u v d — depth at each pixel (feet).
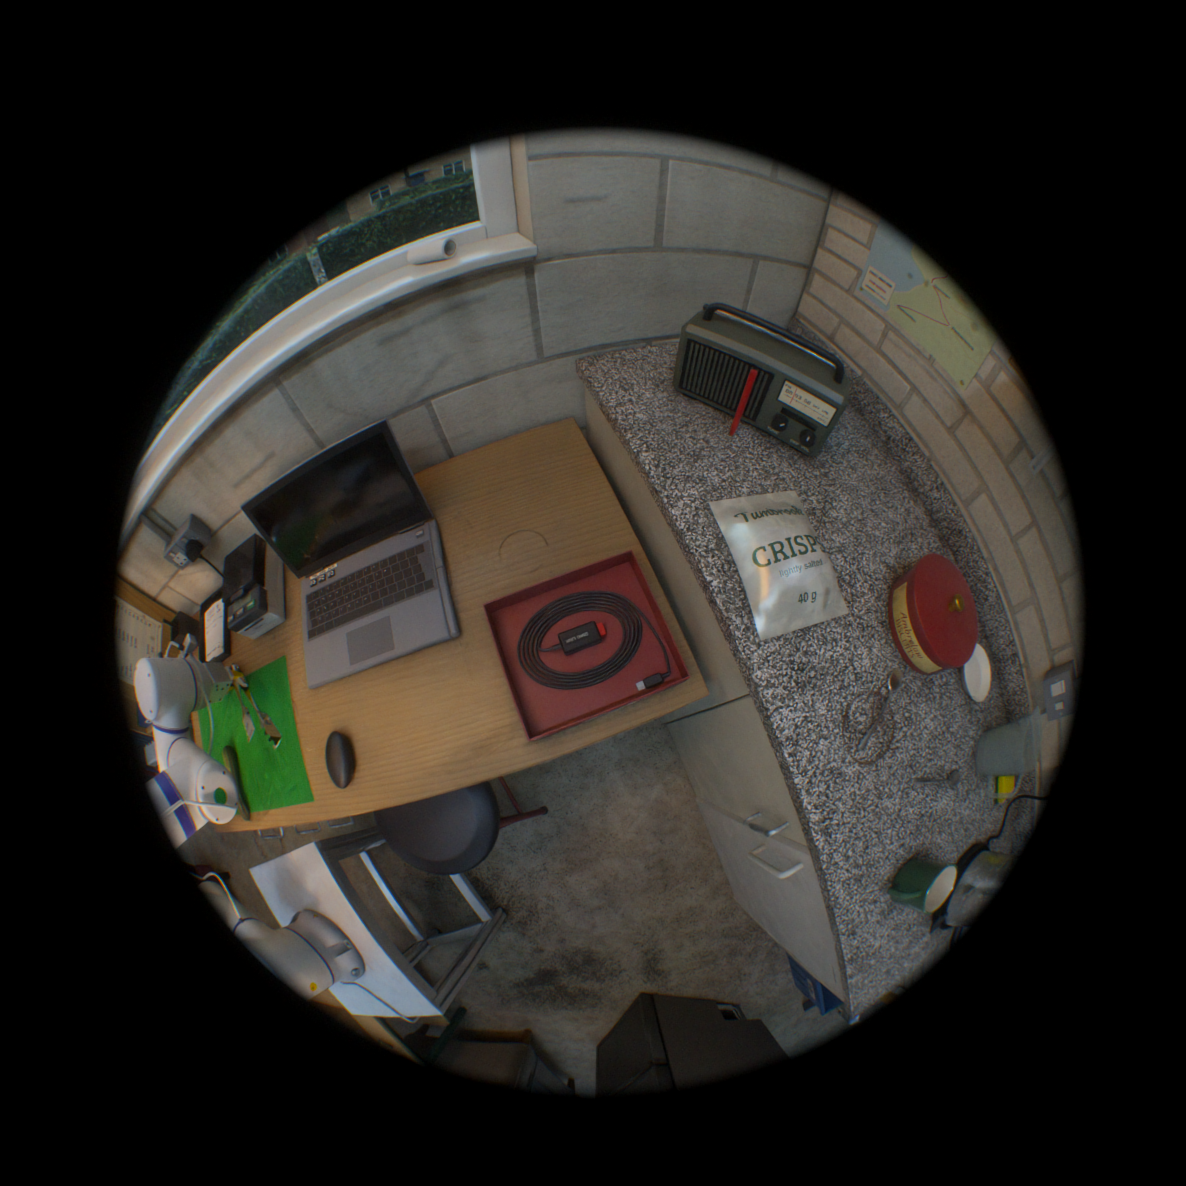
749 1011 2.815
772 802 1.769
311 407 1.561
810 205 1.002
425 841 2.359
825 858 1.223
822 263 1.482
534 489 2.373
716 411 1.935
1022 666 1.240
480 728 1.926
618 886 3.670
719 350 1.542
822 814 1.292
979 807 1.182
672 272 1.646
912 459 1.743
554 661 2.029
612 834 3.881
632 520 2.555
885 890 1.120
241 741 1.808
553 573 2.193
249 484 1.692
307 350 1.219
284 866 1.613
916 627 1.333
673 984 3.136
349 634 2.013
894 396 1.702
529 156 0.673
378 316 1.302
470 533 2.279
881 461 1.882
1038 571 1.004
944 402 1.318
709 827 3.596
